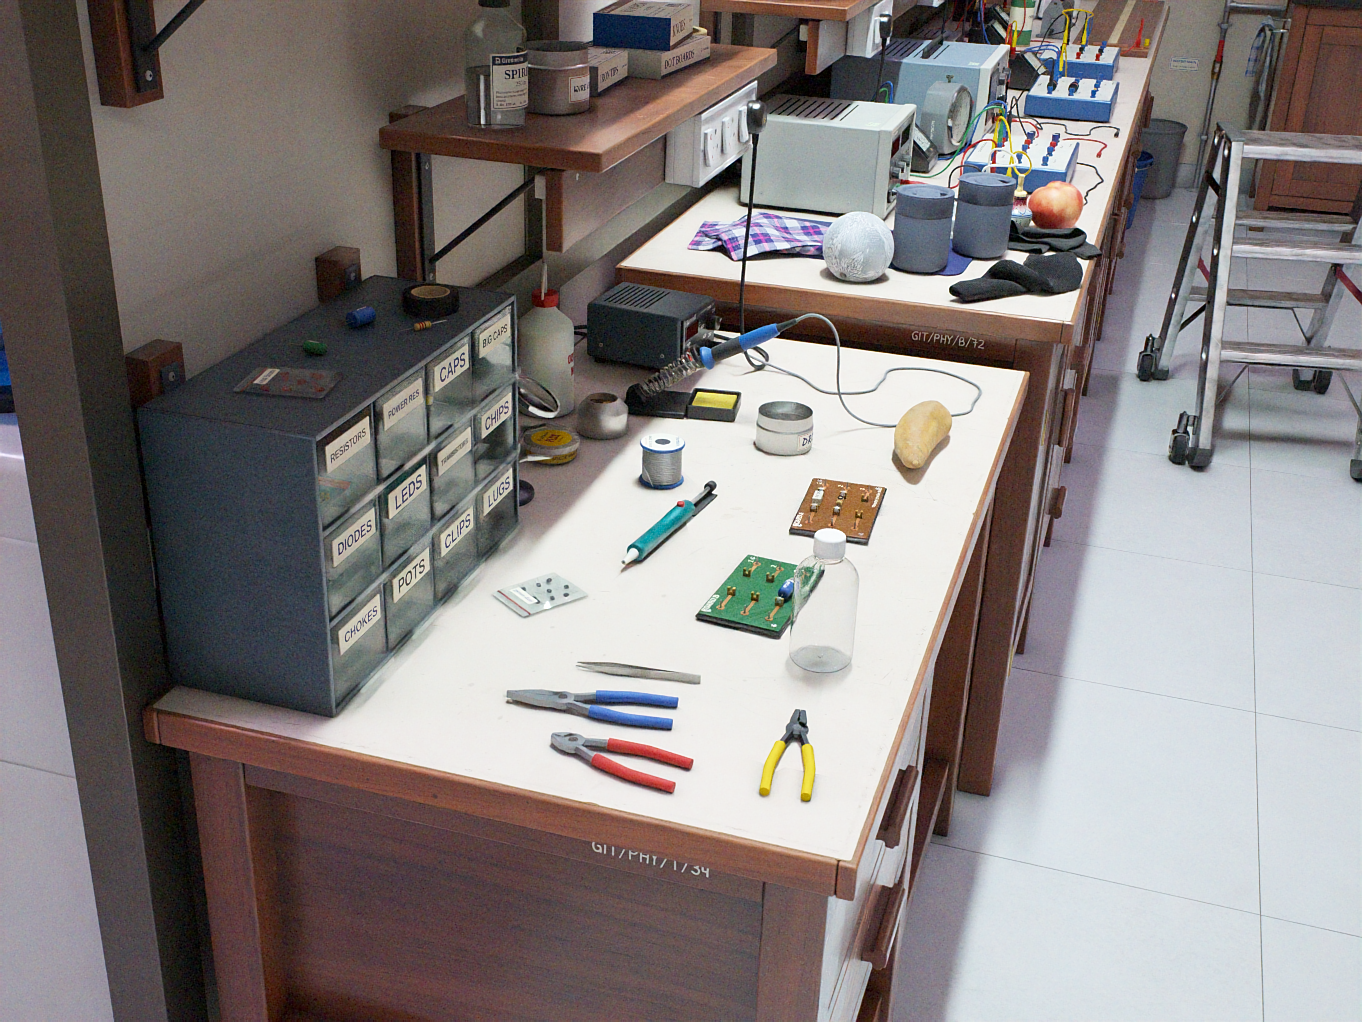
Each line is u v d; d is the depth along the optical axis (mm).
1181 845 2542
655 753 1344
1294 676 3035
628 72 1945
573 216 1651
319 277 1613
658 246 2528
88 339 1245
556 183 1609
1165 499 3758
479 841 1424
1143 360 4456
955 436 2029
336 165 1619
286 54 1498
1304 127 5820
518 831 1355
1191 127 6519
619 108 1768
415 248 1764
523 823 1312
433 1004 1529
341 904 1511
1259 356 3849
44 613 1459
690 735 1385
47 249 1195
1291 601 3311
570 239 1653
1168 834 2567
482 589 1614
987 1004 2199
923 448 1903
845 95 3295
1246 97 6410
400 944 1509
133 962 1507
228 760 1422
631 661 1495
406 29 1717
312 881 1510
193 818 1559
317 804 1467
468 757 1343
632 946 1419
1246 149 3815
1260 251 3828
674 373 2065
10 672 1504
